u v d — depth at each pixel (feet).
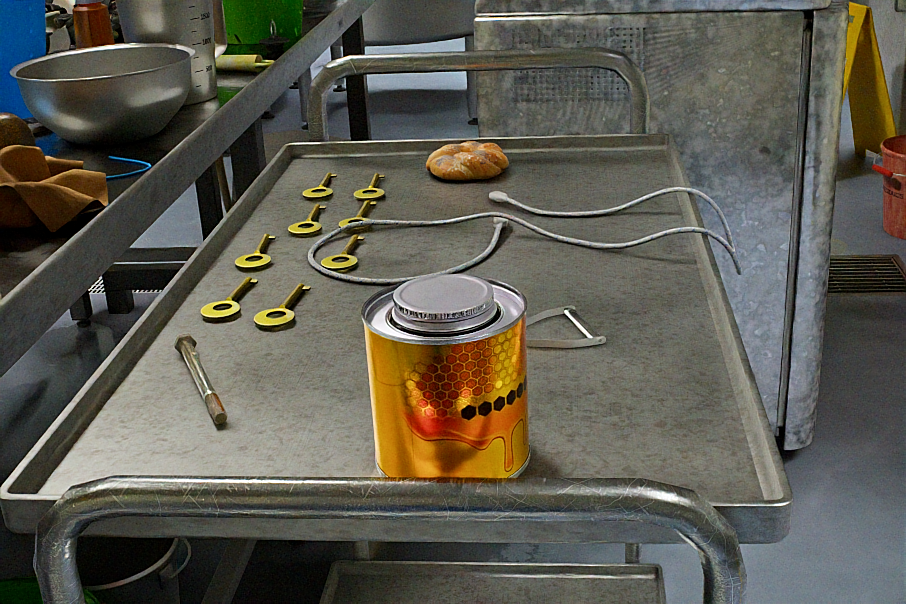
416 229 3.780
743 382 2.611
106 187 3.937
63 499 2.156
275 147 12.421
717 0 6.260
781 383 7.120
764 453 2.330
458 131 15.472
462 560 6.552
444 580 5.389
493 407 2.233
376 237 3.728
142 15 5.239
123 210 3.711
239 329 3.100
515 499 2.048
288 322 3.098
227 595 5.259
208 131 4.603
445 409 2.205
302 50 6.252
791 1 6.199
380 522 2.188
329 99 17.676
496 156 4.266
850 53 12.222
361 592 5.335
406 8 14.894
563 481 2.064
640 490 2.034
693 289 3.198
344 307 3.204
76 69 5.174
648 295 3.175
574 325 3.015
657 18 6.306
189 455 2.486
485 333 2.212
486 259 3.494
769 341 6.961
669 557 6.474
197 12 5.336
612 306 3.117
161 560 5.537
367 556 5.494
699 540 2.045
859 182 12.604
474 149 4.367
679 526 2.038
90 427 2.625
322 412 2.640
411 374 2.190
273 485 2.104
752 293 6.856
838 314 9.402
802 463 7.316
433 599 5.261
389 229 3.794
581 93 6.541
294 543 6.741
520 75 6.556
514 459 2.321
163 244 11.844
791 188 6.564
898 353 8.686
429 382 2.185
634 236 3.616
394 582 5.394
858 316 9.345
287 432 2.561
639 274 3.320
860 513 6.764
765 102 6.393
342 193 4.188
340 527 2.200
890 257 10.521
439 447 2.240
